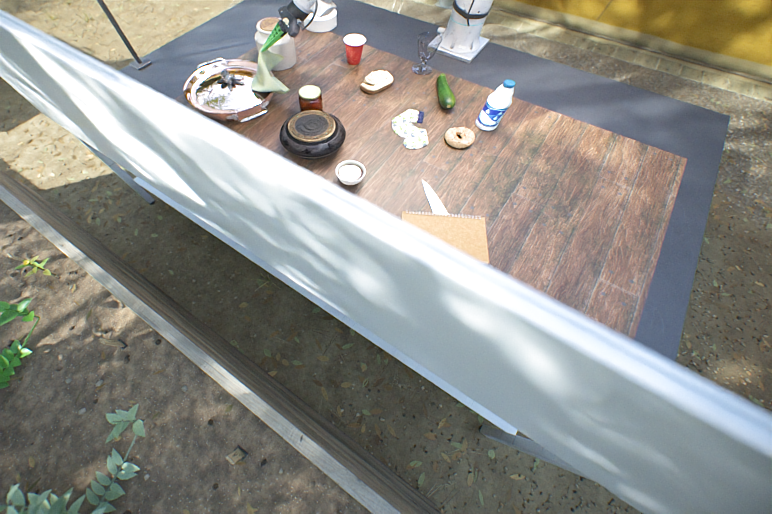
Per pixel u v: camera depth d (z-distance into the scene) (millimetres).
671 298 843
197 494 820
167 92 1319
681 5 2368
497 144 1136
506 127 1179
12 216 1271
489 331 352
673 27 2479
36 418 913
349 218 335
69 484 833
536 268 893
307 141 1031
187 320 1292
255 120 1222
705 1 2288
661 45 2593
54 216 1509
